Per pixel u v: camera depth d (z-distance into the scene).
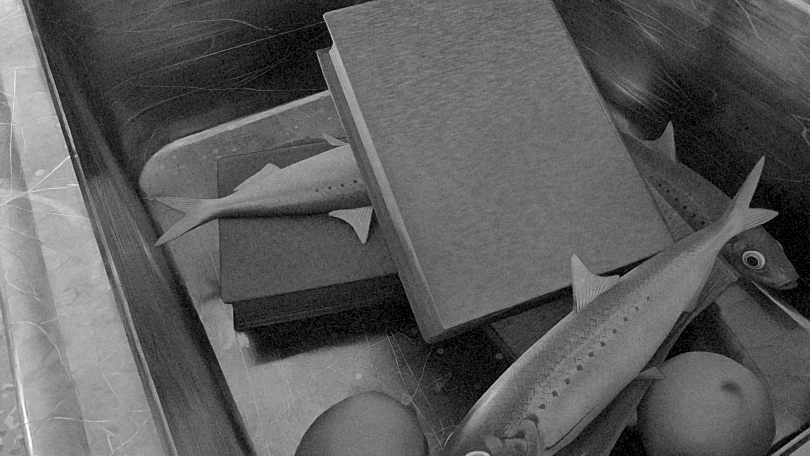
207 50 0.513
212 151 0.540
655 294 0.315
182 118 0.537
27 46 0.338
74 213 0.255
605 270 0.328
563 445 0.292
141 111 0.512
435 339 0.344
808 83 0.365
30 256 0.239
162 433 0.195
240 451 0.351
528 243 0.329
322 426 0.312
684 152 0.462
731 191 0.437
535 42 0.373
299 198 0.427
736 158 0.425
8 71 0.323
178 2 0.479
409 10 0.372
